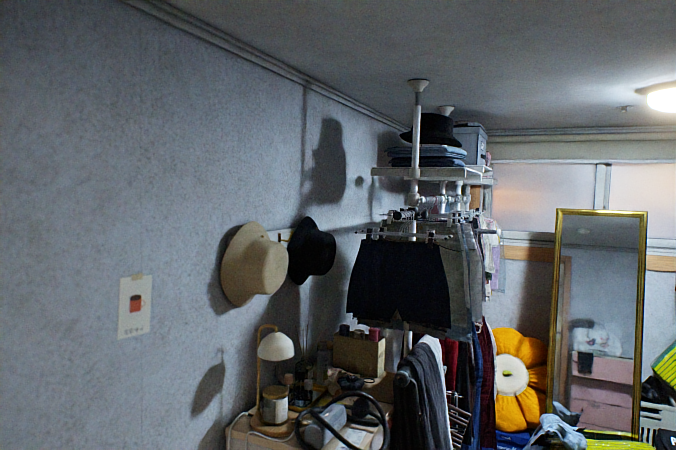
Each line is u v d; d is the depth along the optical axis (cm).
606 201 303.8
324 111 206.2
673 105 184.1
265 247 146.5
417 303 173.1
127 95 109.1
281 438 141.1
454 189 338.2
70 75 95.9
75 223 98.7
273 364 177.5
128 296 112.5
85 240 101.1
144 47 112.9
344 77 185.4
